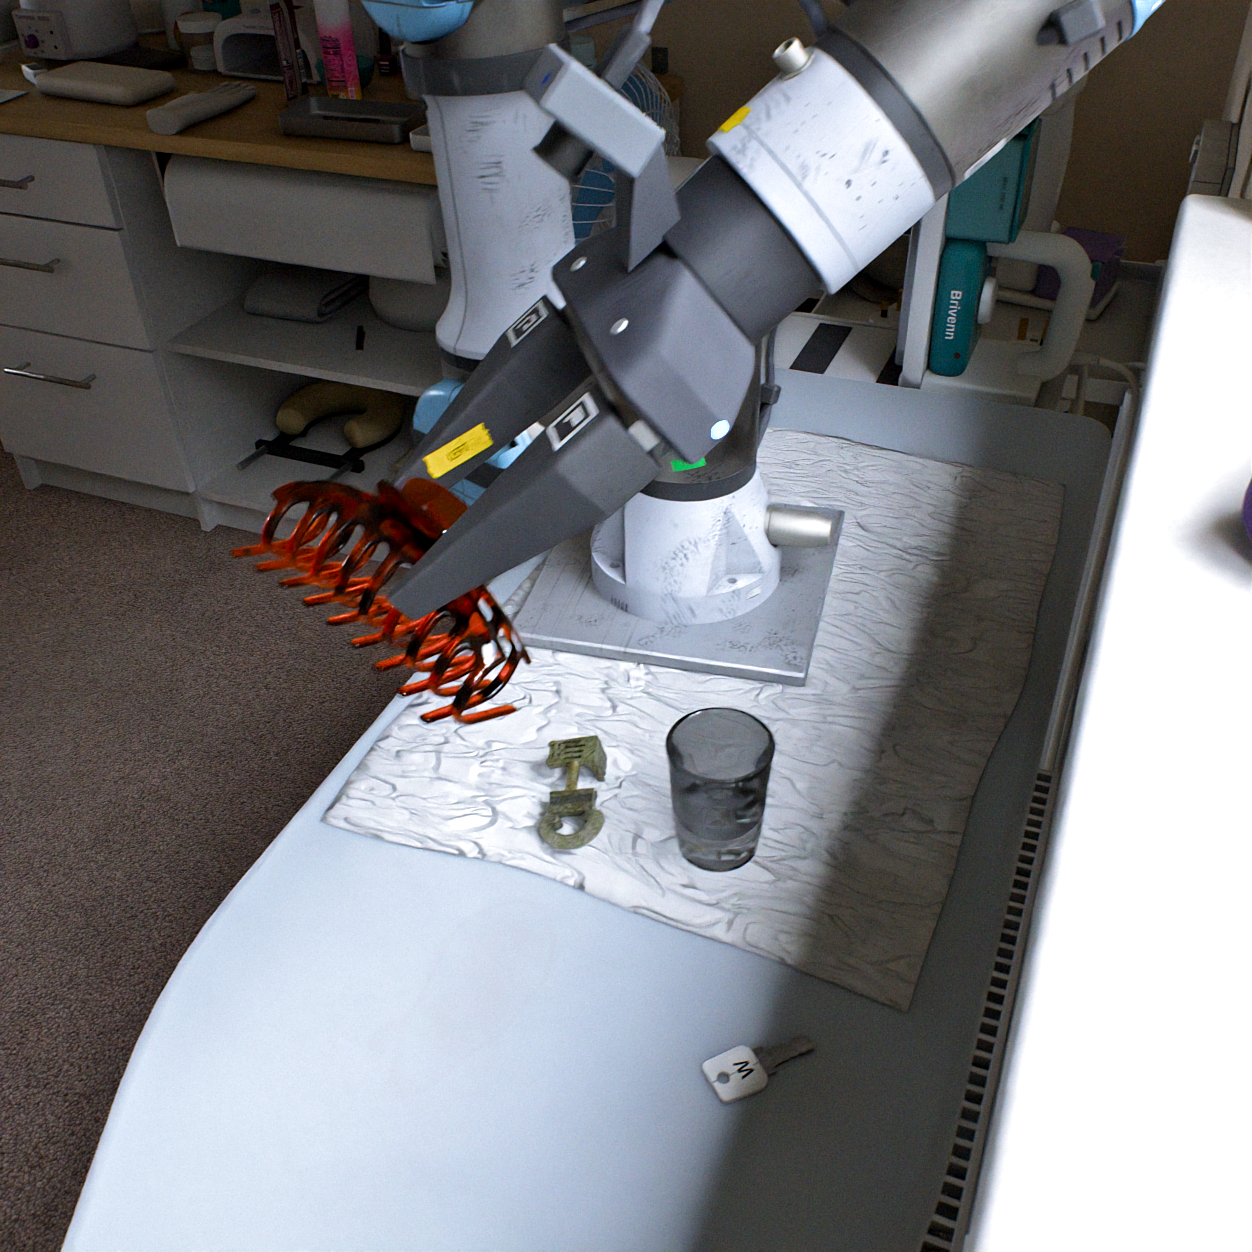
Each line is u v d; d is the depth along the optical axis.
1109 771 0.373
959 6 0.361
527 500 0.381
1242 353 0.585
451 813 0.697
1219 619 0.429
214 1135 0.550
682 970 0.612
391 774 0.722
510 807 0.699
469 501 0.680
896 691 0.768
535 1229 0.514
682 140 2.256
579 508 0.382
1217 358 0.582
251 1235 0.515
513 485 0.384
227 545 2.503
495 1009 0.597
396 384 2.159
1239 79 1.569
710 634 0.800
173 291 2.302
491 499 0.391
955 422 1.031
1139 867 0.344
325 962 0.621
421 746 0.740
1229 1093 0.290
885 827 0.680
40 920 1.768
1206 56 1.873
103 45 2.336
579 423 0.375
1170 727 0.387
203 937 0.636
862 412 1.048
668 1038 0.582
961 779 0.707
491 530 0.389
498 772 0.721
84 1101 1.544
